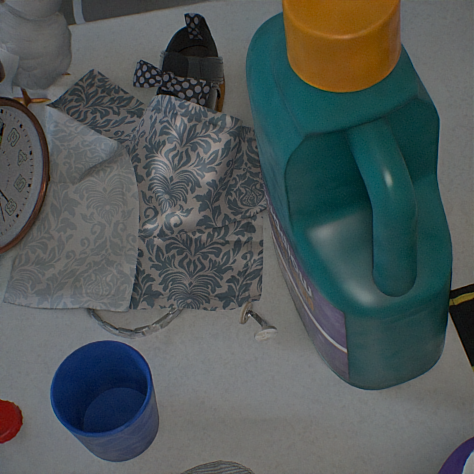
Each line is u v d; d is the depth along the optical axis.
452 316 0.773
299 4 0.550
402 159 0.587
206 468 0.735
